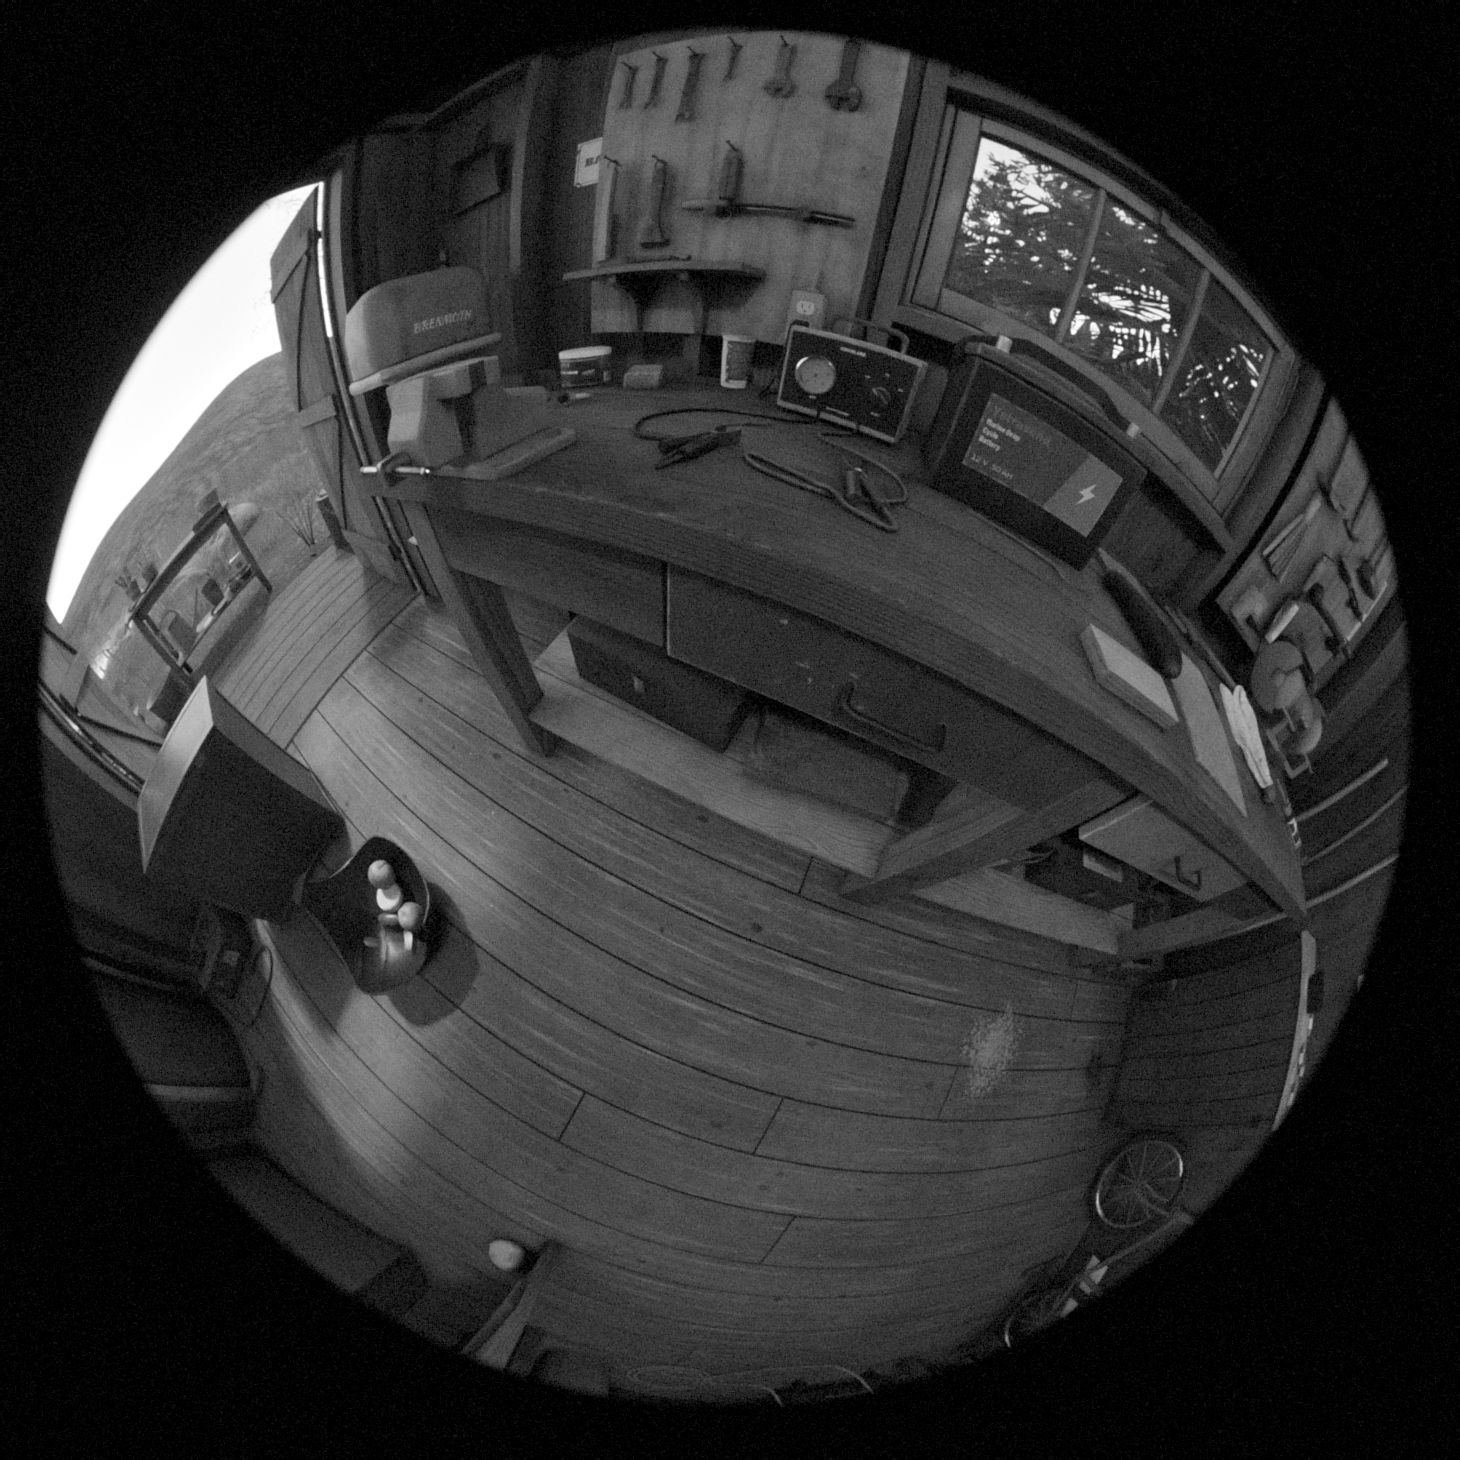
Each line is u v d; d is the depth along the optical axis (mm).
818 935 918
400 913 714
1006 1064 679
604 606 443
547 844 968
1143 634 301
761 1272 294
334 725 1033
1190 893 299
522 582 471
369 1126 357
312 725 1011
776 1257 335
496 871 904
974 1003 807
